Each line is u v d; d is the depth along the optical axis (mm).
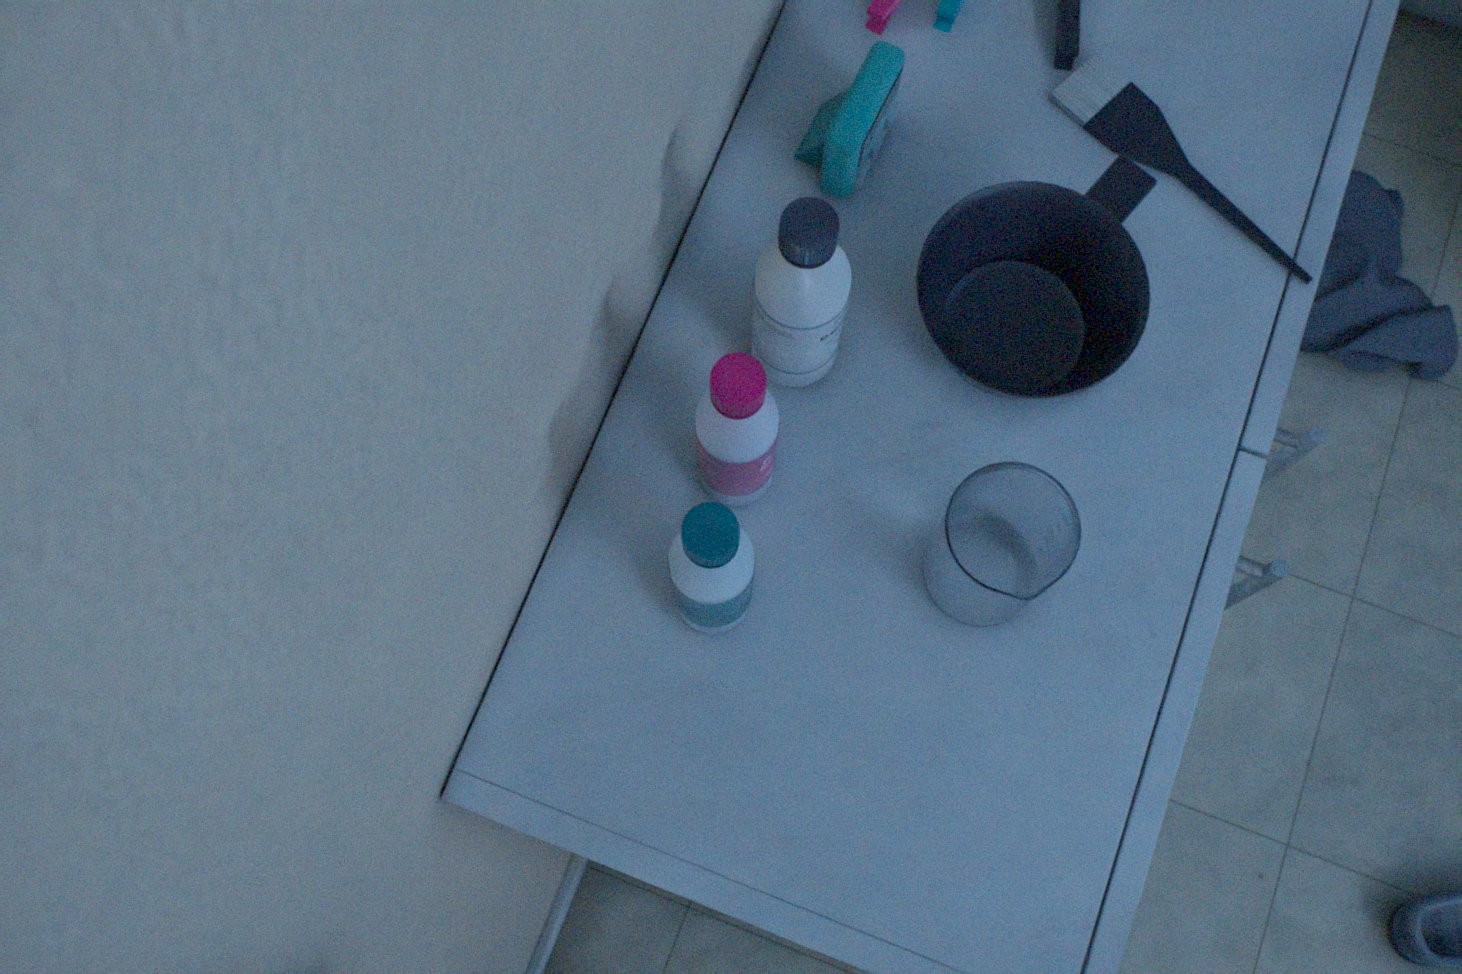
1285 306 838
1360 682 1584
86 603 325
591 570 784
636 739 758
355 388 435
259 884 517
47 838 347
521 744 757
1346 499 1643
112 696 353
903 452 806
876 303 832
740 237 842
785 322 724
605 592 781
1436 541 1631
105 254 283
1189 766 1554
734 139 860
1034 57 880
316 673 495
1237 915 1511
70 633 323
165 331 316
